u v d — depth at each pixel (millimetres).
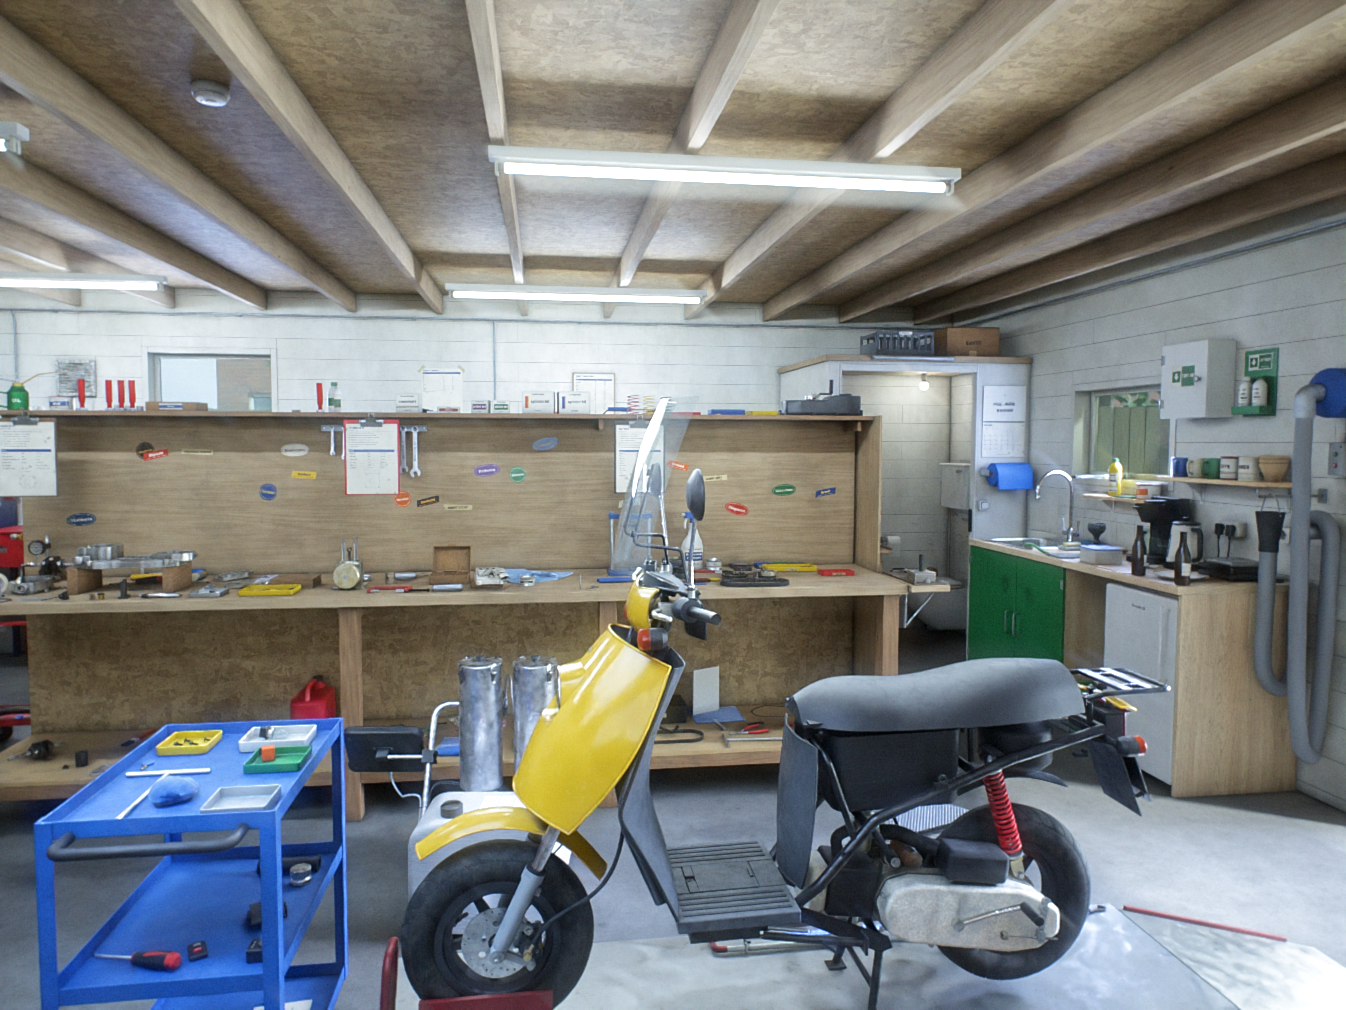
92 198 3778
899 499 6894
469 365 6376
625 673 1829
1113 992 2098
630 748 1781
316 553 3905
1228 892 2893
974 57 2144
